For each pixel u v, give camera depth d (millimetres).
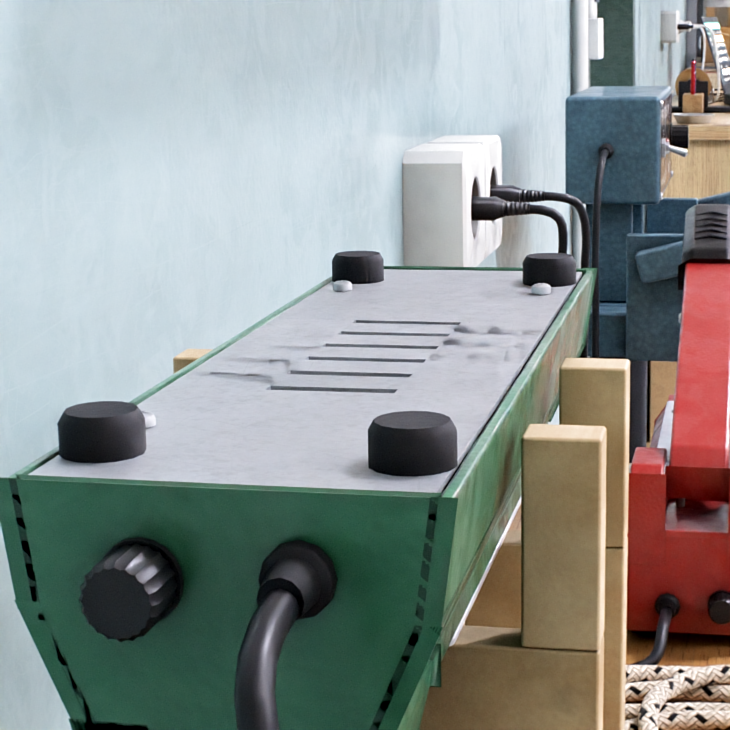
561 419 406
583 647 342
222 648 281
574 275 484
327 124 846
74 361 533
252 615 279
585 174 1394
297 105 789
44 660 290
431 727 353
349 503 271
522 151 1582
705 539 843
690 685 772
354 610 275
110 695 288
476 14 1300
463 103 1248
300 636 278
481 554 376
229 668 282
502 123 1449
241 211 705
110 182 559
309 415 329
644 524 848
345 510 272
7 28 478
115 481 283
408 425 285
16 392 490
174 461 296
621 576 410
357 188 914
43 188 506
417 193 1033
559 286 480
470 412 328
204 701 284
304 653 278
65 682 289
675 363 3284
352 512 271
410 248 1040
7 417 484
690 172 3482
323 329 421
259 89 727
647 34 3524
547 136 1778
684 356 925
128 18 571
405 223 1038
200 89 649
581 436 335
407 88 1042
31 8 493
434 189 1030
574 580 339
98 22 545
